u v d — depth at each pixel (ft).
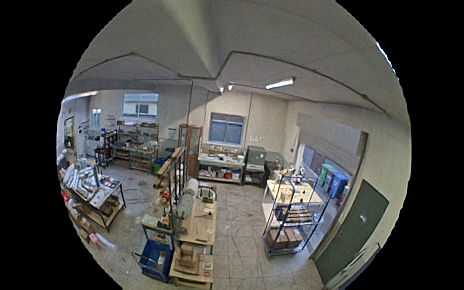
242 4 1.289
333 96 6.717
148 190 14.315
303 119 12.689
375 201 4.716
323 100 9.709
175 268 5.204
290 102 17.660
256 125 18.964
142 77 9.666
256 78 7.562
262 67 4.930
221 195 16.182
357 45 1.223
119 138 18.178
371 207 4.892
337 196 16.472
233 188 17.895
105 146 15.348
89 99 15.924
